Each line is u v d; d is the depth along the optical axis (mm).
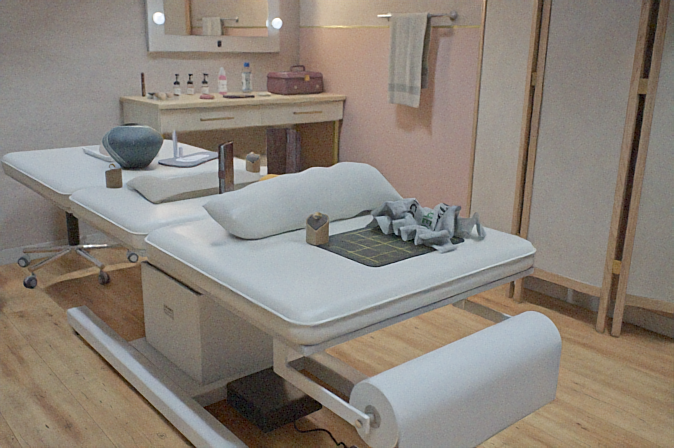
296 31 3840
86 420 1833
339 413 1145
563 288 2755
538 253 2616
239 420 1849
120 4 3143
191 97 3268
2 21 2832
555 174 2500
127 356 2026
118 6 3139
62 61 3028
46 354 2206
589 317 2605
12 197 3017
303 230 1518
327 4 3628
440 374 1165
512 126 2661
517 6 2572
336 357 2229
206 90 3399
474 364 1217
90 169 2155
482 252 1398
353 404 1158
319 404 1842
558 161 2482
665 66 2149
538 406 1378
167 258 1427
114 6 3127
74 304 2620
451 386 1163
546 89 2471
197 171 2198
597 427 1854
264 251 1363
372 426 1126
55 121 3067
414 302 1240
